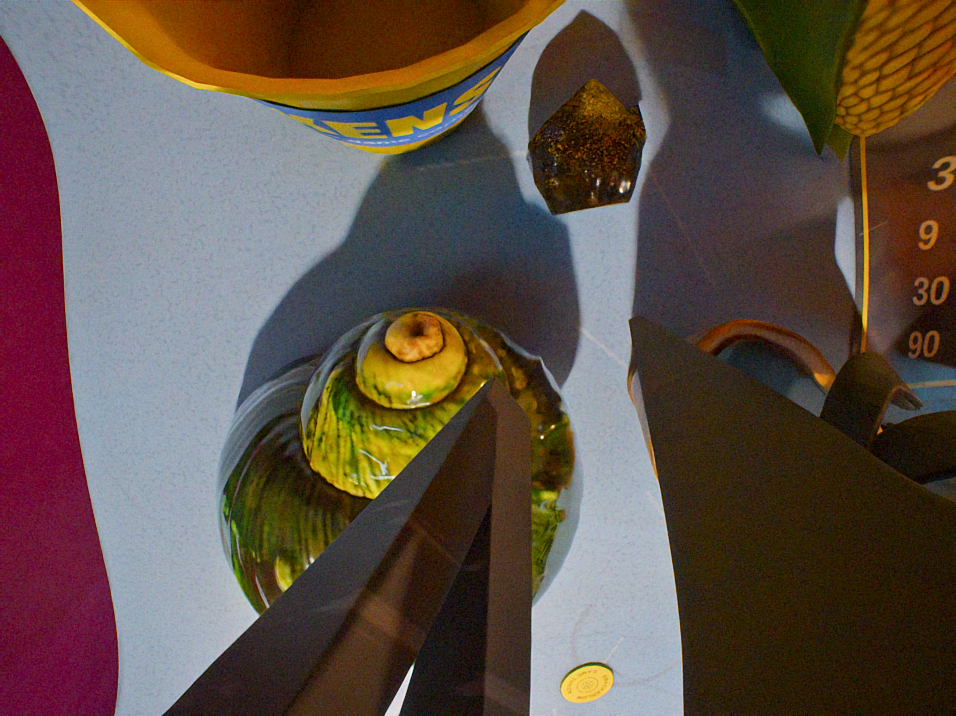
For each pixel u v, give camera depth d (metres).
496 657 0.059
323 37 0.163
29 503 0.269
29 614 0.280
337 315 0.184
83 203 0.167
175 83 0.163
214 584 0.200
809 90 0.152
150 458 0.188
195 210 0.173
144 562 0.196
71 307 0.174
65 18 0.157
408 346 0.117
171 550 0.195
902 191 0.194
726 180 0.188
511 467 0.074
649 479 0.208
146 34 0.066
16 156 0.260
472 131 0.177
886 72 0.139
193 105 0.166
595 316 0.193
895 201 0.195
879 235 0.197
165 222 0.173
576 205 0.158
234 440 0.153
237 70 0.109
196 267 0.177
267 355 0.185
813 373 0.141
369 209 0.179
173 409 0.185
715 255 0.193
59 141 0.163
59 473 0.289
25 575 0.273
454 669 0.059
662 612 0.221
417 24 0.165
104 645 0.332
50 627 0.293
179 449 0.188
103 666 0.335
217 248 0.176
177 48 0.073
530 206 0.183
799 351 0.137
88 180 0.166
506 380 0.136
